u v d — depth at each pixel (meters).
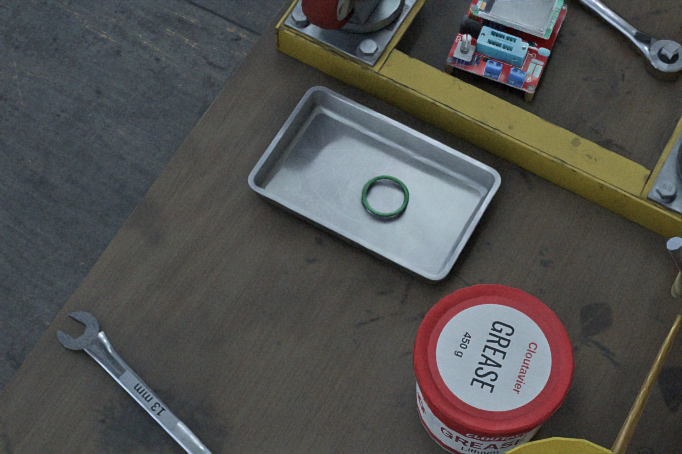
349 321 0.986
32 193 2.008
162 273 1.000
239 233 1.017
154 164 2.036
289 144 1.051
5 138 2.051
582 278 1.007
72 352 0.969
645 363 0.977
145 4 2.174
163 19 2.161
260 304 0.991
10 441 0.938
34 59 2.119
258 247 1.012
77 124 2.066
